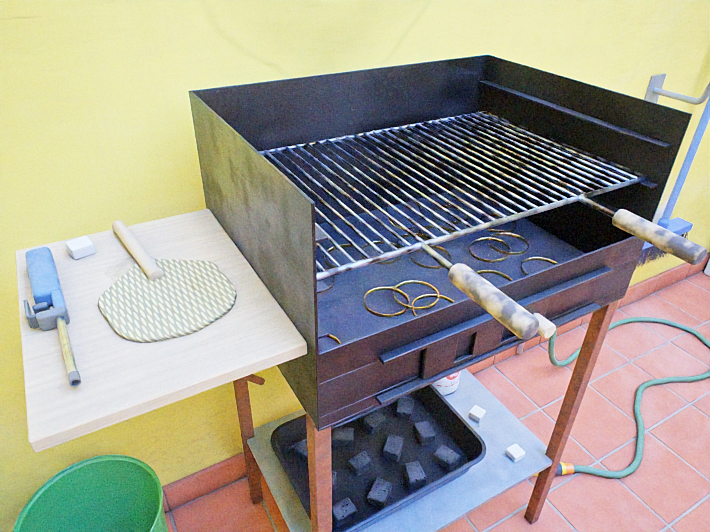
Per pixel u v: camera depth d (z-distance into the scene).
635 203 0.801
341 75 0.855
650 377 1.628
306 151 0.822
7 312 0.837
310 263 0.504
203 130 0.733
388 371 0.641
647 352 1.725
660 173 0.755
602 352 1.719
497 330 0.704
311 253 0.494
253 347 0.567
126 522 1.110
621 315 1.882
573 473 1.341
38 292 0.605
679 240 0.600
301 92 0.834
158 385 0.519
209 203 0.823
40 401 0.500
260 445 1.120
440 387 1.228
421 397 1.217
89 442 1.041
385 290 0.804
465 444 1.104
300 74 0.887
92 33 0.712
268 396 1.233
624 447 1.410
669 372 1.647
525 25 1.075
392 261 0.866
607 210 0.675
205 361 0.548
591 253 0.744
